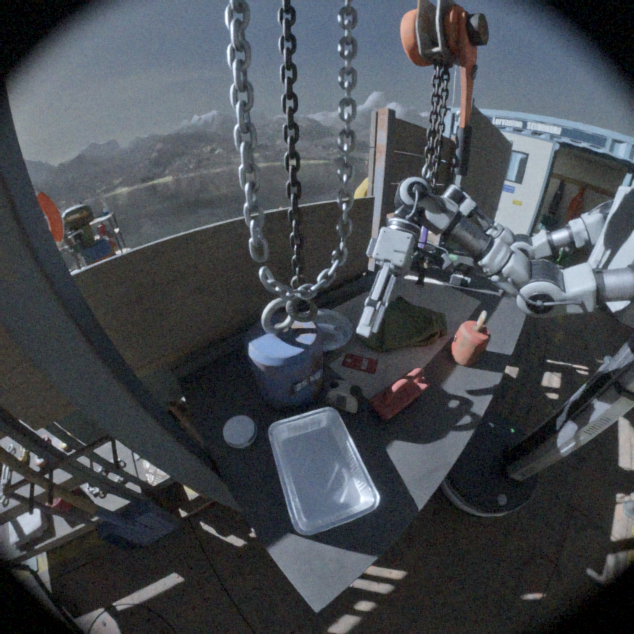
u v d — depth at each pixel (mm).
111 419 196
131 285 437
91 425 491
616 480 683
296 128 222
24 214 90
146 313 489
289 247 683
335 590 227
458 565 641
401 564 691
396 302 797
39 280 109
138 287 450
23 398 323
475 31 181
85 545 599
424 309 777
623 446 822
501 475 745
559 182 3178
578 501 694
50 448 416
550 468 894
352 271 941
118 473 617
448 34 203
